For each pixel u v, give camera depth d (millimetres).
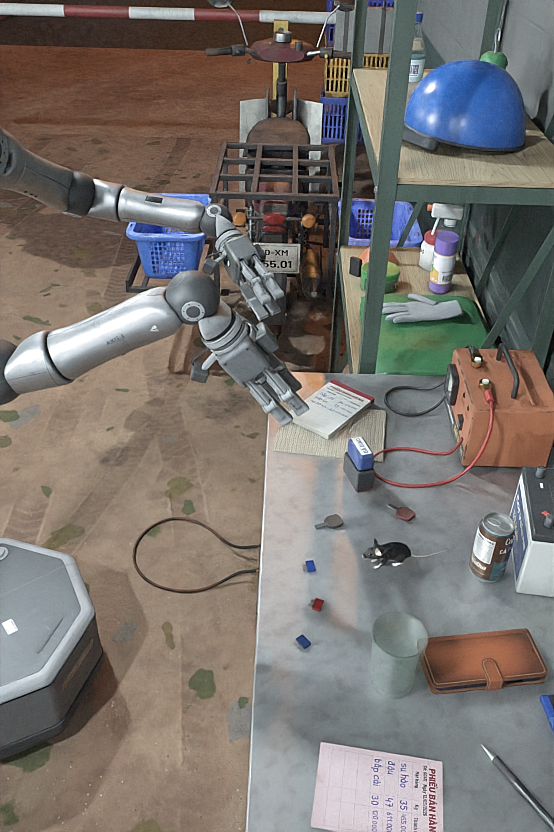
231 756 1785
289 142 3029
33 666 1672
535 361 1384
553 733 931
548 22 1731
